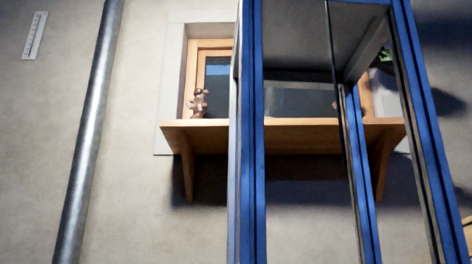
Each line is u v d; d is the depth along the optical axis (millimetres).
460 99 1687
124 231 1520
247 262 556
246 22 742
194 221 1522
